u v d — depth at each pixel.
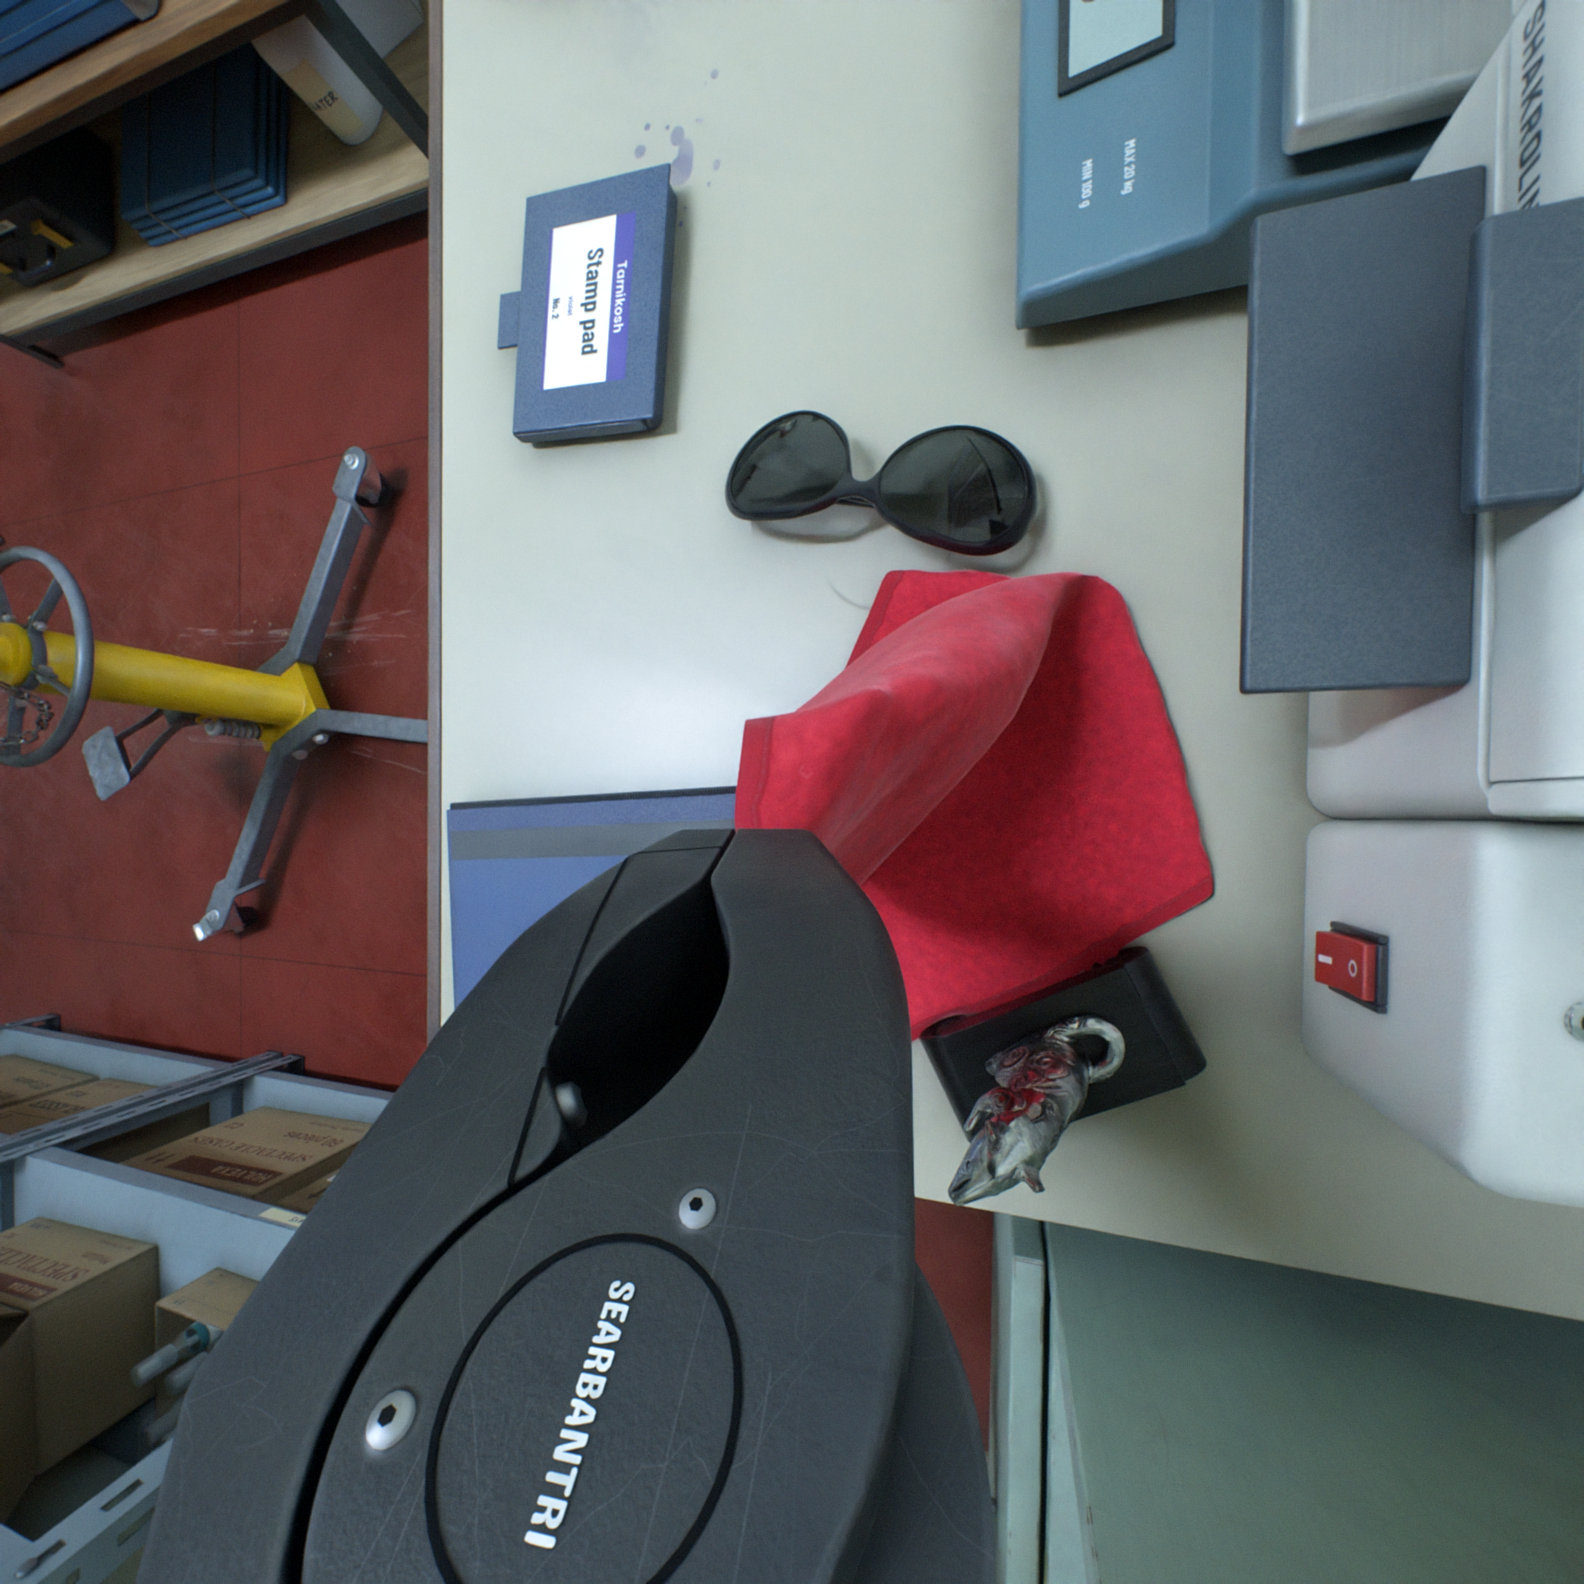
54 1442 0.887
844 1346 0.055
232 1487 0.051
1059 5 0.249
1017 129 0.285
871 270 0.305
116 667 1.108
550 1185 0.069
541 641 0.363
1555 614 0.138
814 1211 0.064
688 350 0.334
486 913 0.357
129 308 1.584
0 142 1.169
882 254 0.303
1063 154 0.250
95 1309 0.931
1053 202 0.252
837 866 0.120
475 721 0.378
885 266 0.303
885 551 0.305
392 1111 0.078
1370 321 0.166
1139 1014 0.251
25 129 1.146
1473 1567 0.192
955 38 0.292
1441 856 0.171
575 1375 0.055
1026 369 0.285
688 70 0.332
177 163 1.363
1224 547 0.264
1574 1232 0.234
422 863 1.435
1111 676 0.271
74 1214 1.067
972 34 0.290
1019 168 0.260
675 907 0.113
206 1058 1.656
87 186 1.485
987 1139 0.208
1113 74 0.242
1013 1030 0.265
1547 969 0.152
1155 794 0.266
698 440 0.333
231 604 1.607
